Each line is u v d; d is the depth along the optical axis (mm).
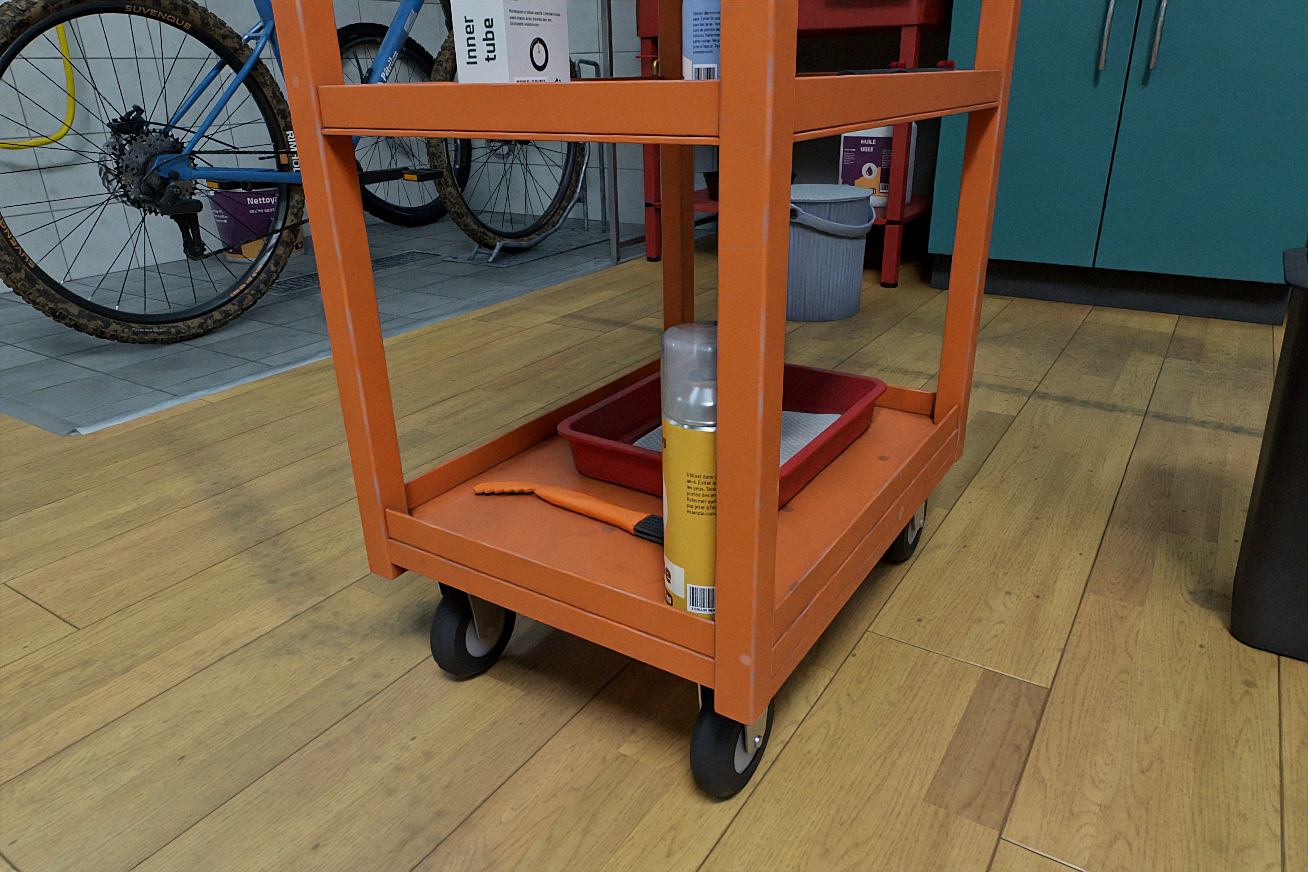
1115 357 1697
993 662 838
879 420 965
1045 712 772
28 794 707
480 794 697
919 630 888
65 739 765
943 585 964
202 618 934
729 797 689
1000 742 739
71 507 1185
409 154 3497
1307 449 758
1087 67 1846
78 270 2565
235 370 1732
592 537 735
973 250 867
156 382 1673
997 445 1316
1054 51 1869
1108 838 646
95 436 1422
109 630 917
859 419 896
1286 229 1755
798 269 1934
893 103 579
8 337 1994
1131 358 1689
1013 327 1904
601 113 484
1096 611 913
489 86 520
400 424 1444
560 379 1641
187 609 950
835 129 502
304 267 2668
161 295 2355
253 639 898
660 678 826
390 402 713
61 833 669
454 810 683
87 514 1165
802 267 1929
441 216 3423
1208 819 660
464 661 803
